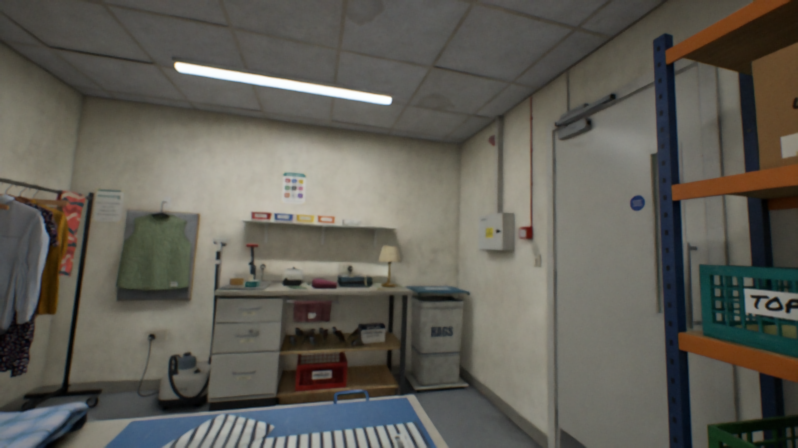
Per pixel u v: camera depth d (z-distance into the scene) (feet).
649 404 4.873
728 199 4.091
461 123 10.069
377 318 10.732
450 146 11.989
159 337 8.970
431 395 9.230
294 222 9.538
